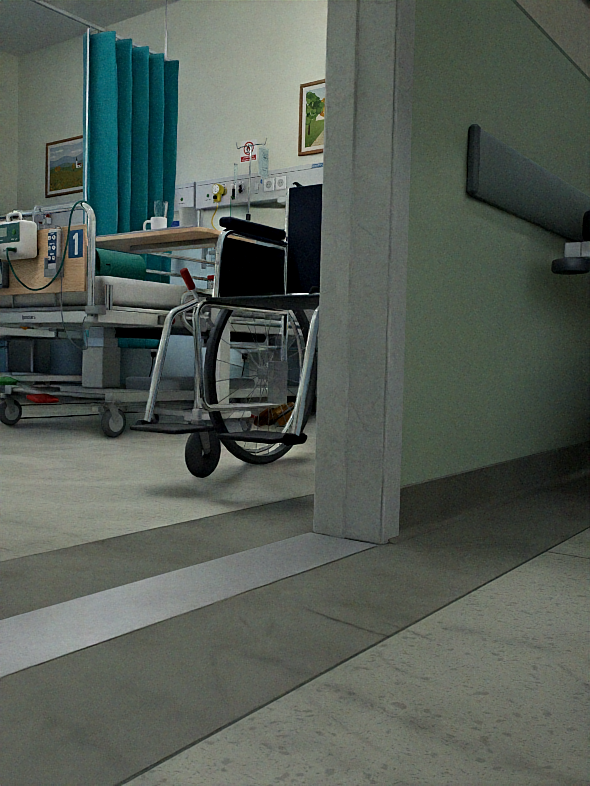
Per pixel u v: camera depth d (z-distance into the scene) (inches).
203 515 67.66
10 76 274.92
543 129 82.54
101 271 131.64
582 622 41.88
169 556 53.52
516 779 25.85
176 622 40.28
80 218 254.27
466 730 29.22
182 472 92.44
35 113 271.91
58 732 28.27
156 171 205.23
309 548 56.45
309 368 71.50
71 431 137.89
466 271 68.66
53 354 268.83
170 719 29.50
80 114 257.67
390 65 57.08
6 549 54.30
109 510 68.80
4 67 272.88
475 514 71.05
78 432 136.45
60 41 262.28
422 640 38.56
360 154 58.75
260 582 47.57
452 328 66.92
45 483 82.20
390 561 53.66
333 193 60.26
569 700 32.07
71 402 219.98
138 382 158.24
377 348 58.24
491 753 27.54
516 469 80.47
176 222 146.13
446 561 54.04
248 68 215.17
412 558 54.63
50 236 124.73
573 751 27.83
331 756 27.05
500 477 77.02
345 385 59.44
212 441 89.19
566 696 32.45
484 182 68.74
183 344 232.07
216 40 221.85
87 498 74.26
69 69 260.51
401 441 59.97
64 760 26.34
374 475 58.63
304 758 26.87
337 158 59.97
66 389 149.59
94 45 192.35
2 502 71.23
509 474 78.95
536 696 32.37
